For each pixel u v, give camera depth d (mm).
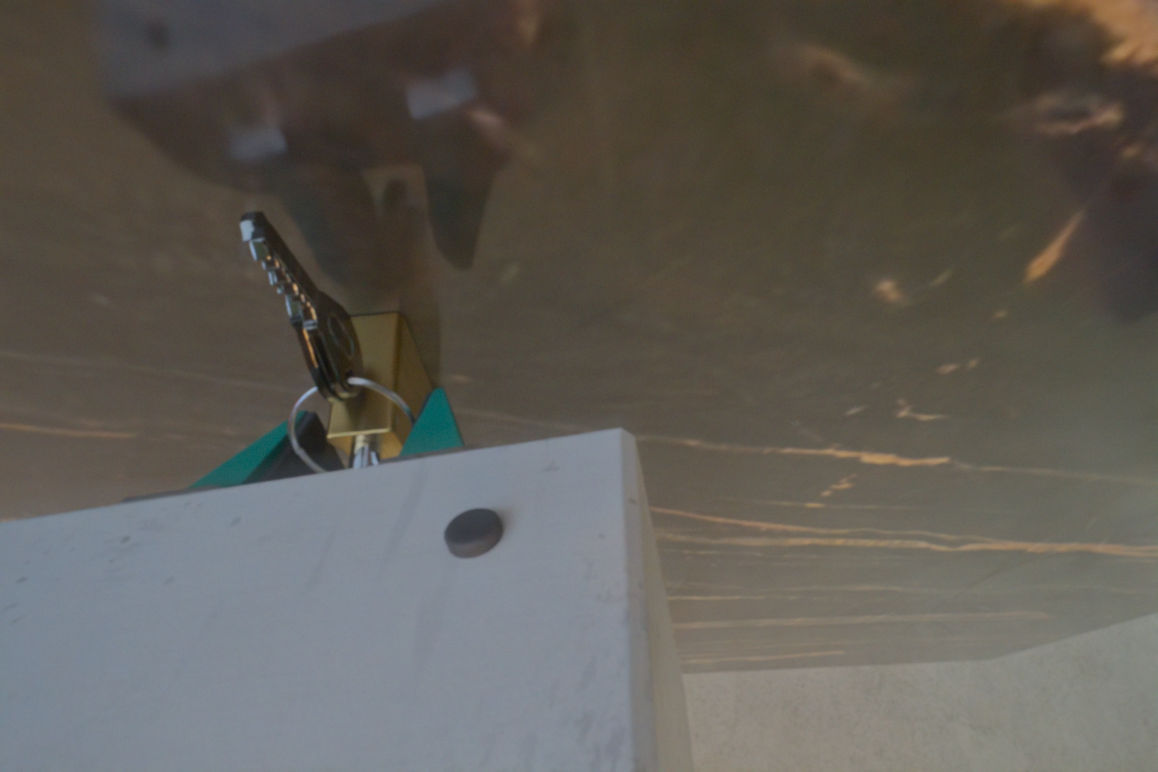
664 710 58
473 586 61
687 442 211
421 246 129
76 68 94
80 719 57
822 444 223
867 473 248
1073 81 114
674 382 181
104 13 89
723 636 464
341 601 62
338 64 98
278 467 121
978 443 236
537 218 127
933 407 209
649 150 116
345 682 54
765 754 706
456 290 141
